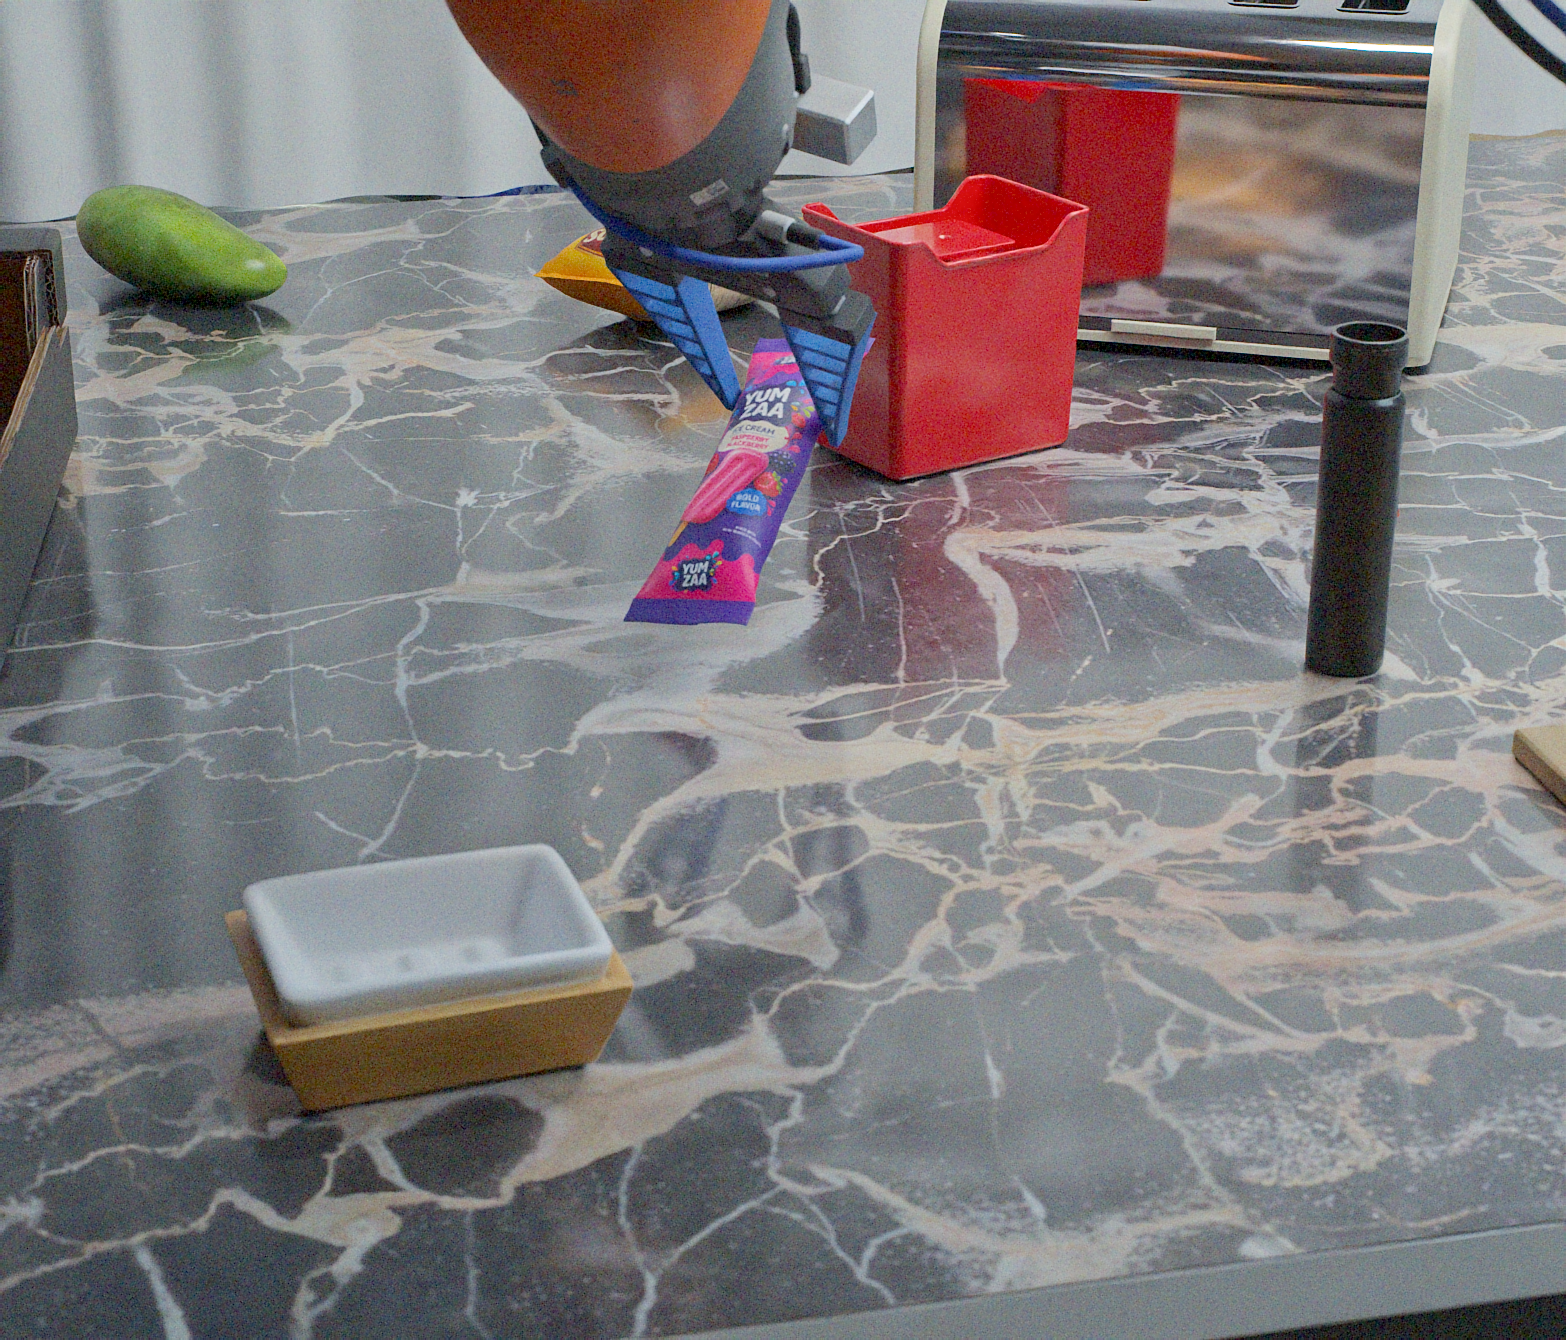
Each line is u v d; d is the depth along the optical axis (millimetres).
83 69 2053
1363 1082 1071
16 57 2028
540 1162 1026
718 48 1170
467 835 1244
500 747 1320
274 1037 1028
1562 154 2232
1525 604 1463
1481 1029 1104
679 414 1713
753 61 1198
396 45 2092
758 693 1370
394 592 1478
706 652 1412
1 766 1303
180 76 2068
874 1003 1121
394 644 1421
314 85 2087
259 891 1096
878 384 1596
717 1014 1114
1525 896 1196
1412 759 1308
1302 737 1328
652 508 1580
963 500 1590
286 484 1613
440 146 2118
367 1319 946
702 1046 1094
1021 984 1134
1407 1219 995
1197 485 1610
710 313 1427
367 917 1108
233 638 1427
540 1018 1056
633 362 1797
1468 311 1886
